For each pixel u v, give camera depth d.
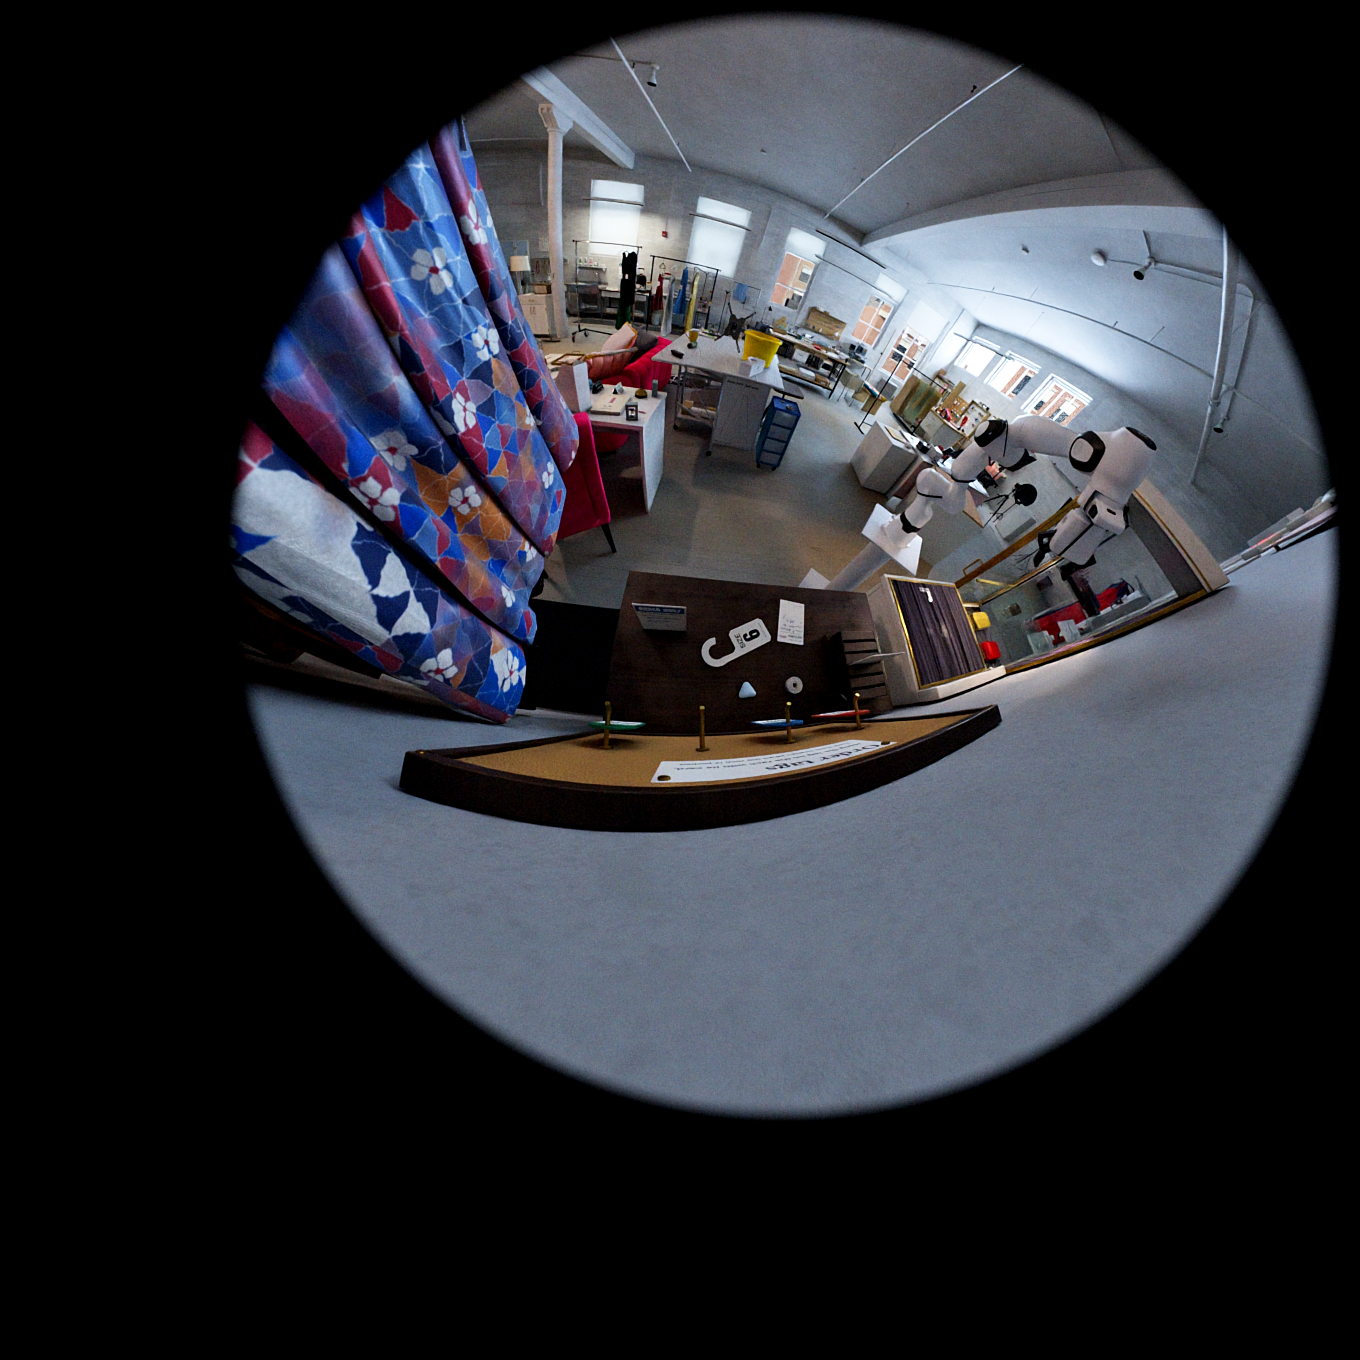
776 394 4.039
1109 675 0.166
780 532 2.137
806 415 3.891
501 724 0.279
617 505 1.696
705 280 4.373
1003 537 4.609
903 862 0.052
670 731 0.436
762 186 2.619
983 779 0.095
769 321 5.653
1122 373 1.934
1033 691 0.283
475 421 0.206
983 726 0.179
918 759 0.145
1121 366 1.835
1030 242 1.270
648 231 3.110
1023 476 4.746
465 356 0.154
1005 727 0.172
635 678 0.467
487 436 0.237
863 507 2.850
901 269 4.282
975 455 0.747
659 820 0.085
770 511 2.237
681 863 0.060
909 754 0.146
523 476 0.349
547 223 2.143
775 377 1.805
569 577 1.294
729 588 0.669
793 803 0.109
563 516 0.994
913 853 0.056
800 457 2.972
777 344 1.675
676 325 4.953
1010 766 0.096
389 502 0.100
